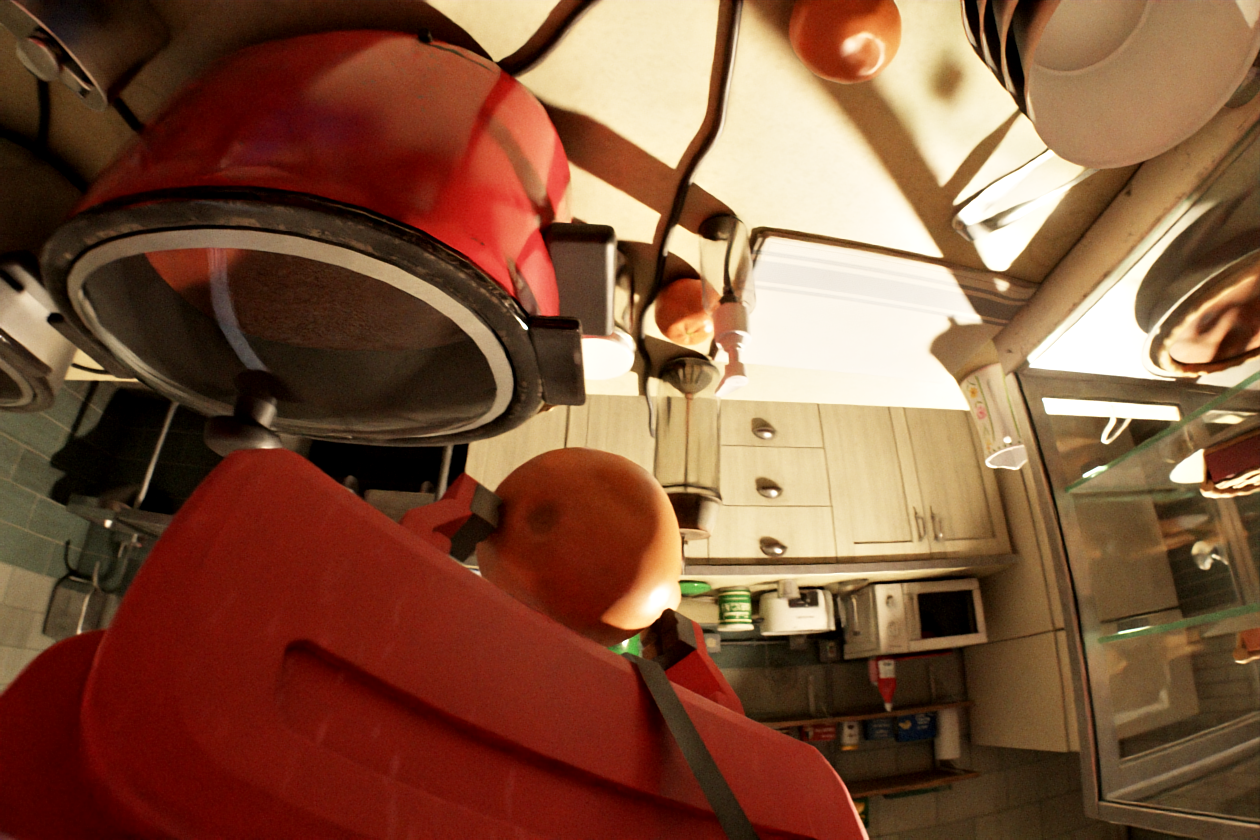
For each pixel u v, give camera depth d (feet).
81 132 0.974
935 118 1.053
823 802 0.445
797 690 7.146
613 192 1.324
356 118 0.681
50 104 0.879
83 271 0.662
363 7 0.852
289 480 0.300
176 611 0.191
